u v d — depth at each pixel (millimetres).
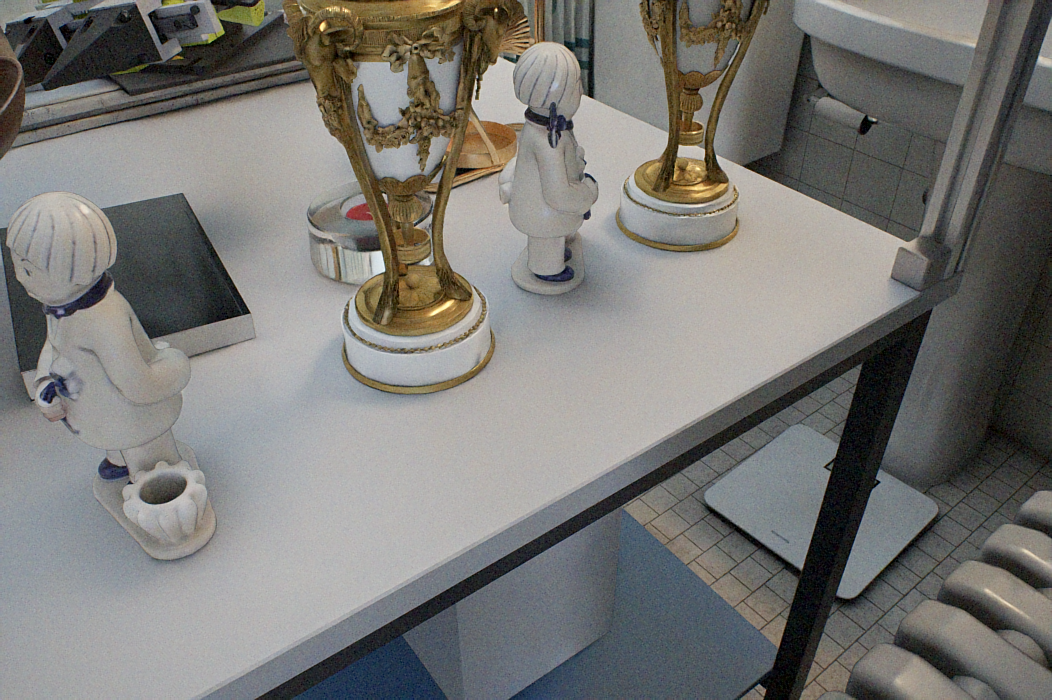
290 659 393
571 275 623
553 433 503
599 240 687
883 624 1297
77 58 527
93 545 436
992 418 1644
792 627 924
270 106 928
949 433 1475
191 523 423
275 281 640
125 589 414
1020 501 1498
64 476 476
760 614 1314
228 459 487
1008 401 1604
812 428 1656
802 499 1476
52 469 480
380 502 460
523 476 475
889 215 1659
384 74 424
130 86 879
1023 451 1600
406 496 463
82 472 479
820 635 930
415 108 434
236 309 574
